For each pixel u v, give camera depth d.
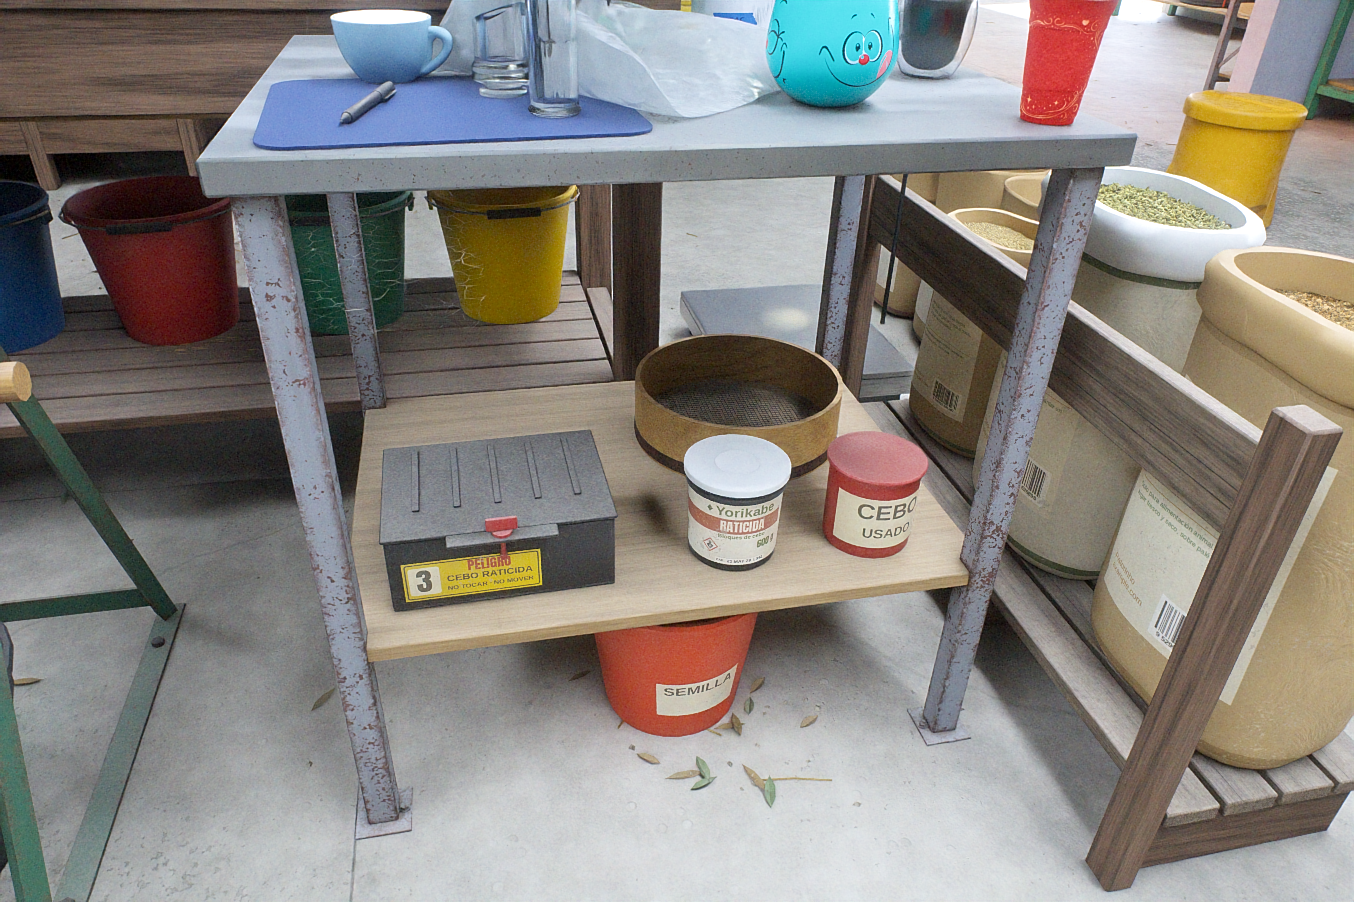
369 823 1.129
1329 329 0.857
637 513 1.220
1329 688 0.994
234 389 1.591
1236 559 0.849
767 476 1.080
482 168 0.745
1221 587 0.869
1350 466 0.880
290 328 0.794
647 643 1.146
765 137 0.803
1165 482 0.939
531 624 1.036
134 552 1.283
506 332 1.815
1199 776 1.080
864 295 1.634
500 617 1.045
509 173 0.752
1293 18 4.567
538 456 1.142
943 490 1.556
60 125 3.108
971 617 1.169
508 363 1.703
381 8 1.252
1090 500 1.273
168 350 1.709
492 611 1.053
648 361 1.406
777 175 0.801
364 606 1.054
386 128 0.779
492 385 1.630
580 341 1.790
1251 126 2.957
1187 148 3.130
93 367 1.644
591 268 2.055
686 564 1.133
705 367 1.504
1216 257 1.007
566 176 0.763
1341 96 4.552
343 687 1.010
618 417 1.431
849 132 0.827
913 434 1.718
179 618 1.424
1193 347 1.048
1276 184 3.143
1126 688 1.193
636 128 0.804
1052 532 1.326
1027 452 1.047
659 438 1.300
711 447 1.131
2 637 1.048
